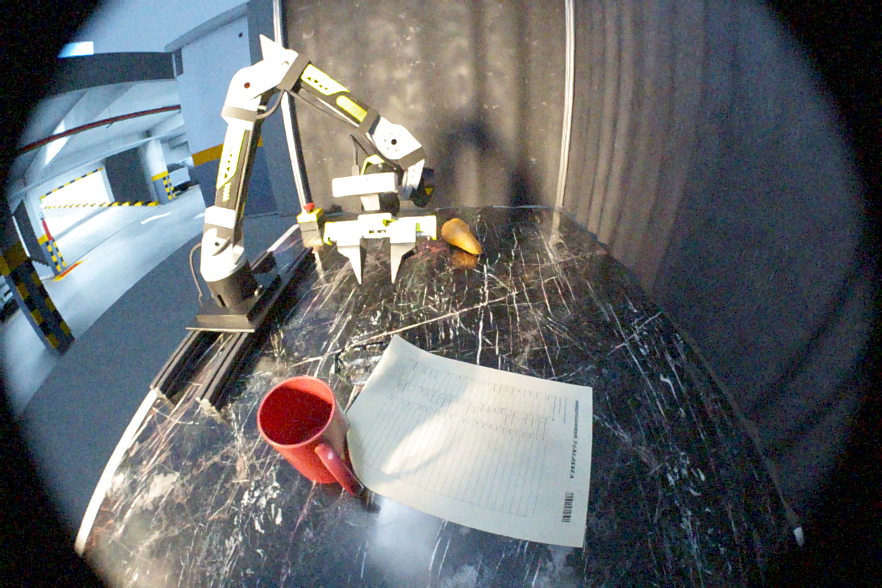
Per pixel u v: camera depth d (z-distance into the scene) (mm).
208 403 298
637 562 150
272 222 3315
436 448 289
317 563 176
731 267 297
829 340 122
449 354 411
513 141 829
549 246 695
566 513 212
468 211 926
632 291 518
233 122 306
